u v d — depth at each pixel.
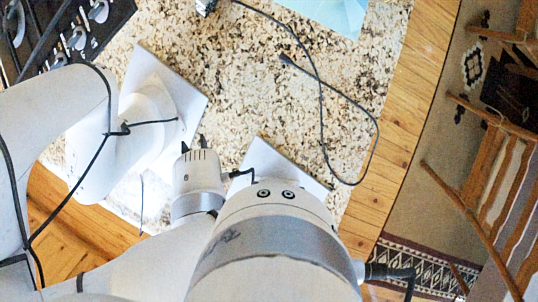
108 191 0.377
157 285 0.186
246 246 0.088
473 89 1.380
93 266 1.670
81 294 0.065
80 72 0.276
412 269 0.128
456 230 1.602
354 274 0.096
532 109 1.349
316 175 0.611
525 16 0.852
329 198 0.622
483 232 0.889
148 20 0.562
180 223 0.305
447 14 1.310
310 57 0.554
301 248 0.087
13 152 0.156
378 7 0.518
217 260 0.089
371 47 0.538
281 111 0.585
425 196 1.562
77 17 0.562
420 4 1.318
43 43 0.584
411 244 1.648
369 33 0.532
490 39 1.297
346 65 0.552
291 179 0.605
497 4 1.240
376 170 1.556
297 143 0.598
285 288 0.071
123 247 1.852
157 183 0.650
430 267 1.684
